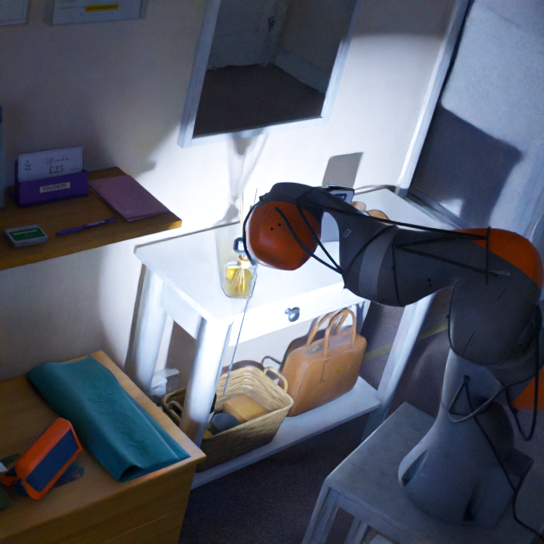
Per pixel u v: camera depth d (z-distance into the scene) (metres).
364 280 1.697
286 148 2.641
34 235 1.938
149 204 2.145
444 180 4.519
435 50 2.837
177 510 2.354
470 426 2.063
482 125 4.299
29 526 1.985
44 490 2.047
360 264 1.692
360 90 2.712
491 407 2.080
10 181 2.097
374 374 3.586
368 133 2.843
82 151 2.110
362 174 2.933
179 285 2.344
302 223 1.760
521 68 4.089
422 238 1.680
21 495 2.050
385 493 2.165
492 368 1.849
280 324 2.503
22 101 2.005
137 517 2.253
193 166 2.446
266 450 2.830
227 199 2.597
